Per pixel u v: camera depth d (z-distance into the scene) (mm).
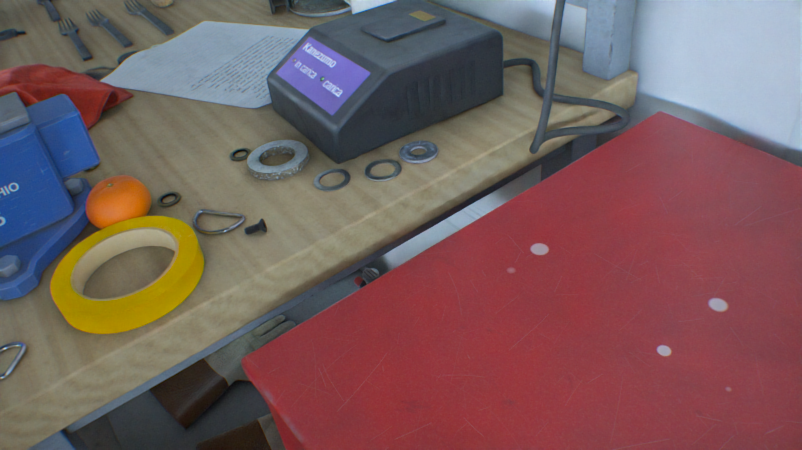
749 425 326
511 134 568
